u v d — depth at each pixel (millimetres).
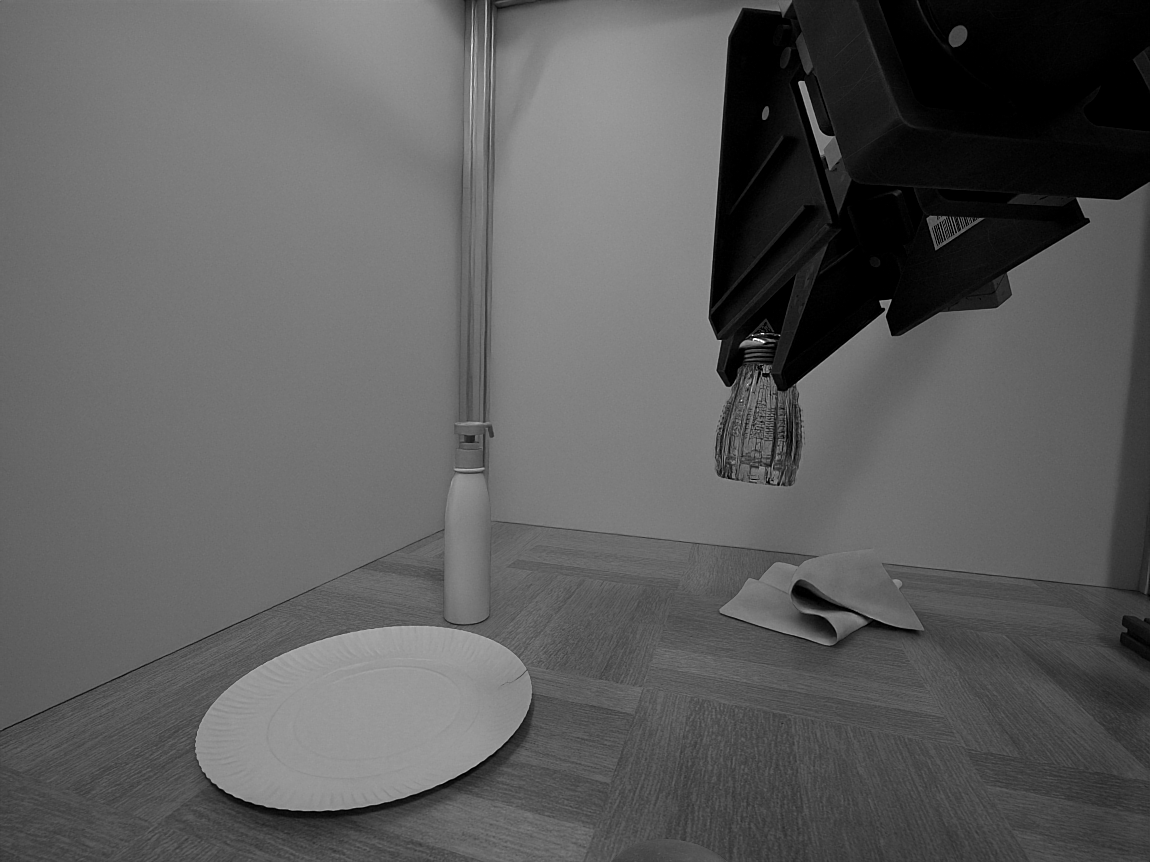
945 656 517
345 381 672
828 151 147
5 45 349
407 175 769
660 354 875
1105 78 134
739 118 185
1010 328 733
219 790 321
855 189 246
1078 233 704
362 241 687
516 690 429
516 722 383
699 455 868
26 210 365
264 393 558
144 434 447
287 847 284
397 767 346
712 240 839
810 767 358
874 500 798
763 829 305
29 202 366
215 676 444
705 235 842
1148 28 119
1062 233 173
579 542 864
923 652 524
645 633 549
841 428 804
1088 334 708
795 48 165
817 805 325
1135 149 140
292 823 299
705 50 823
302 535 618
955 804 328
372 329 715
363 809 311
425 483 855
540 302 929
